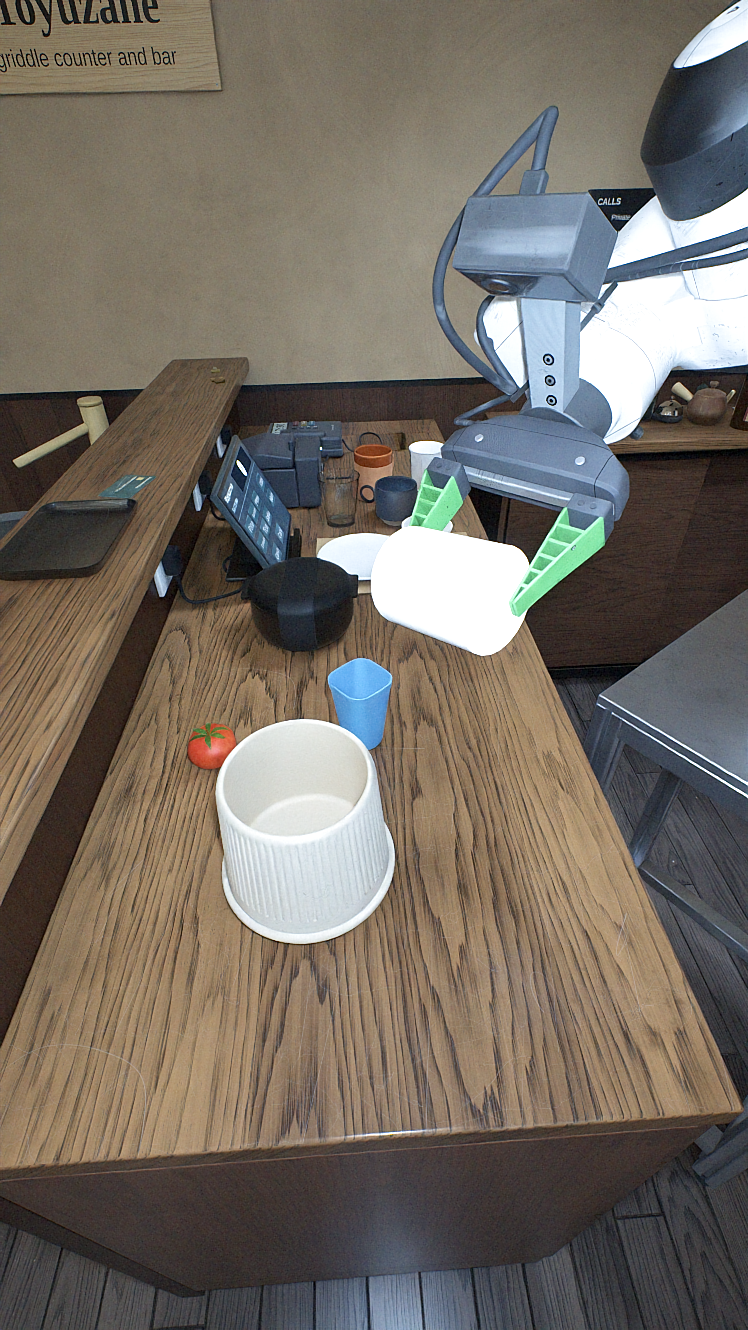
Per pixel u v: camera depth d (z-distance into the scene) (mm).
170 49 1265
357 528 1195
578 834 621
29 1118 438
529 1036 474
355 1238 695
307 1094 447
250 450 1220
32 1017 492
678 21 1299
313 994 502
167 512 836
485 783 677
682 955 1396
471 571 328
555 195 270
